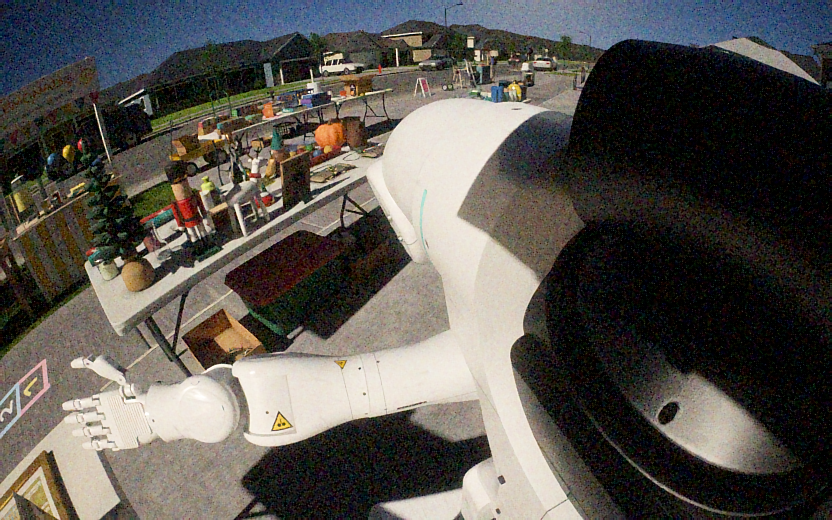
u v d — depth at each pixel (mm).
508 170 103
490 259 107
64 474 350
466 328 140
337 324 1807
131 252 901
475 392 391
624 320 63
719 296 53
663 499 67
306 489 1045
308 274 1706
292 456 1160
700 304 55
